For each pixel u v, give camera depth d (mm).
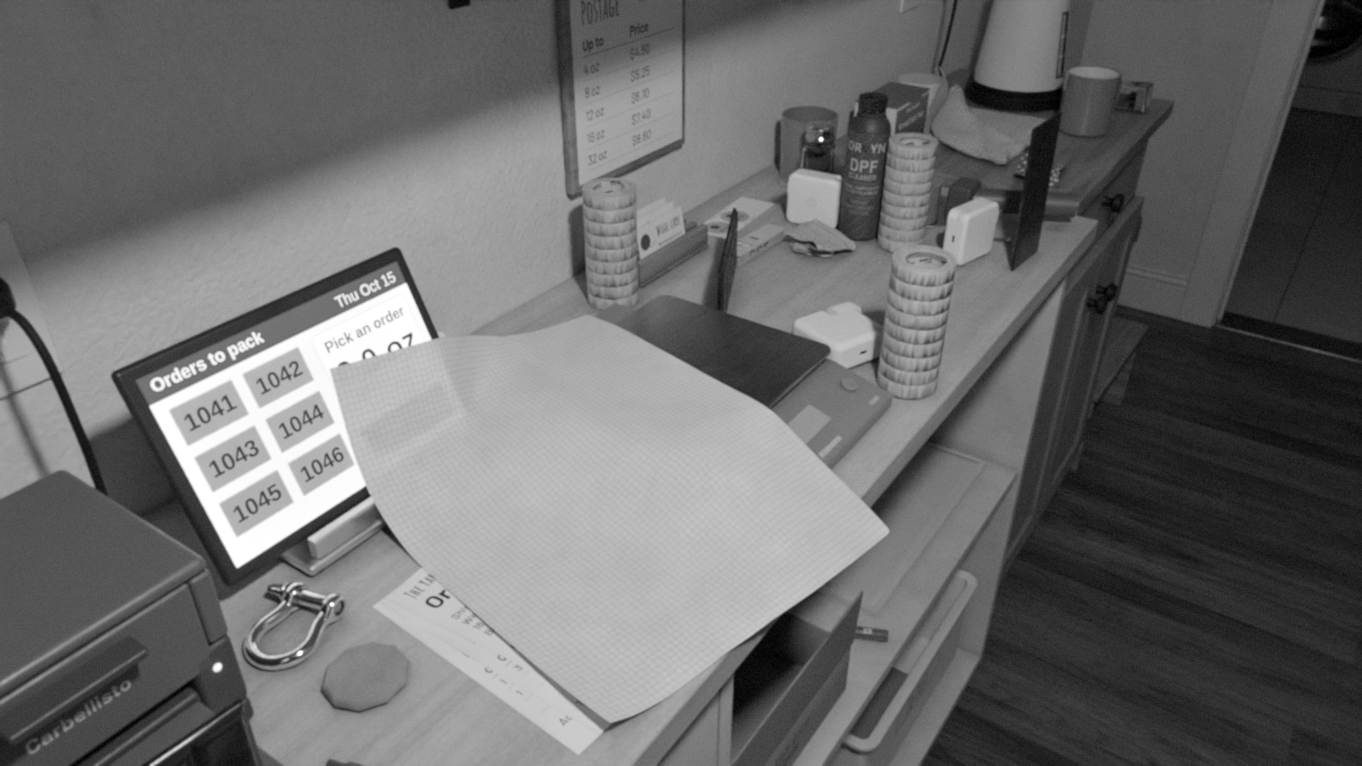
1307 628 1923
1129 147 1618
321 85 820
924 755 1550
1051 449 1909
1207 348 2833
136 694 548
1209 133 2733
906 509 1425
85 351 725
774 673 1176
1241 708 1762
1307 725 1731
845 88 1632
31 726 483
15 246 660
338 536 748
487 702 642
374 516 773
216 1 728
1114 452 2409
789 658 1191
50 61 650
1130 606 1972
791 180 1272
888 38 1712
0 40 623
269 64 777
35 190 665
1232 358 2786
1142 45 2733
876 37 1671
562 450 823
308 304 754
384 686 642
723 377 898
